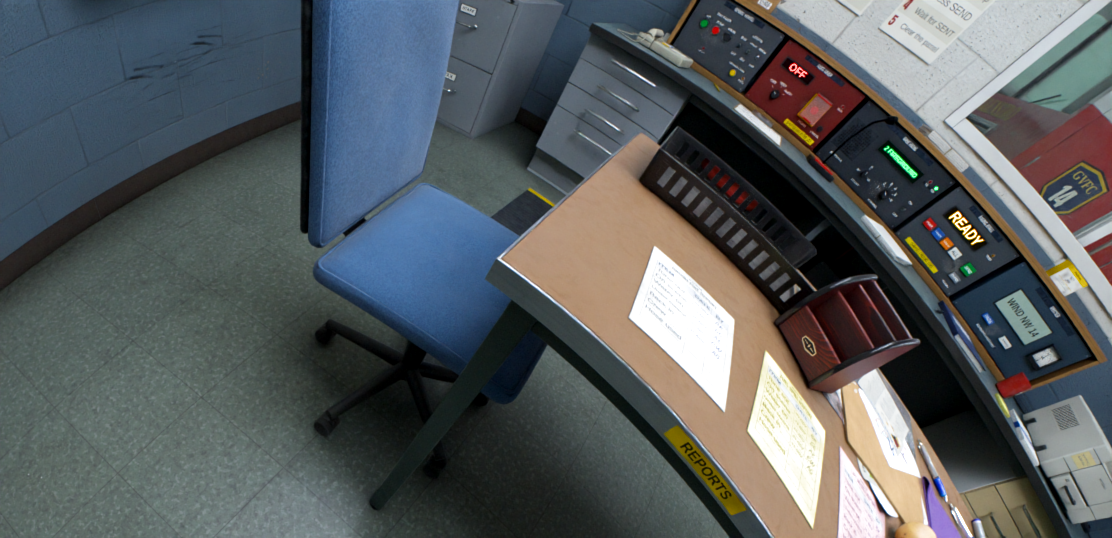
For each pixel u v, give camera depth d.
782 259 0.317
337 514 1.043
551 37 1.177
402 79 0.469
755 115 0.709
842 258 0.859
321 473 1.070
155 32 0.847
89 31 0.732
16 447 1.079
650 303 0.333
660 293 0.340
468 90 1.367
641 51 0.743
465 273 0.689
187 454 1.077
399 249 0.684
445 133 1.574
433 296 0.663
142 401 1.116
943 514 0.293
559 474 1.088
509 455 1.098
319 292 1.228
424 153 0.686
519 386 0.632
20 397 1.120
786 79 0.579
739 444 0.295
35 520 1.027
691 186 0.358
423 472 1.077
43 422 1.098
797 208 0.875
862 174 0.571
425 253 0.690
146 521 1.031
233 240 1.288
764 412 0.307
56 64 0.760
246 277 1.240
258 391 1.127
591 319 0.321
